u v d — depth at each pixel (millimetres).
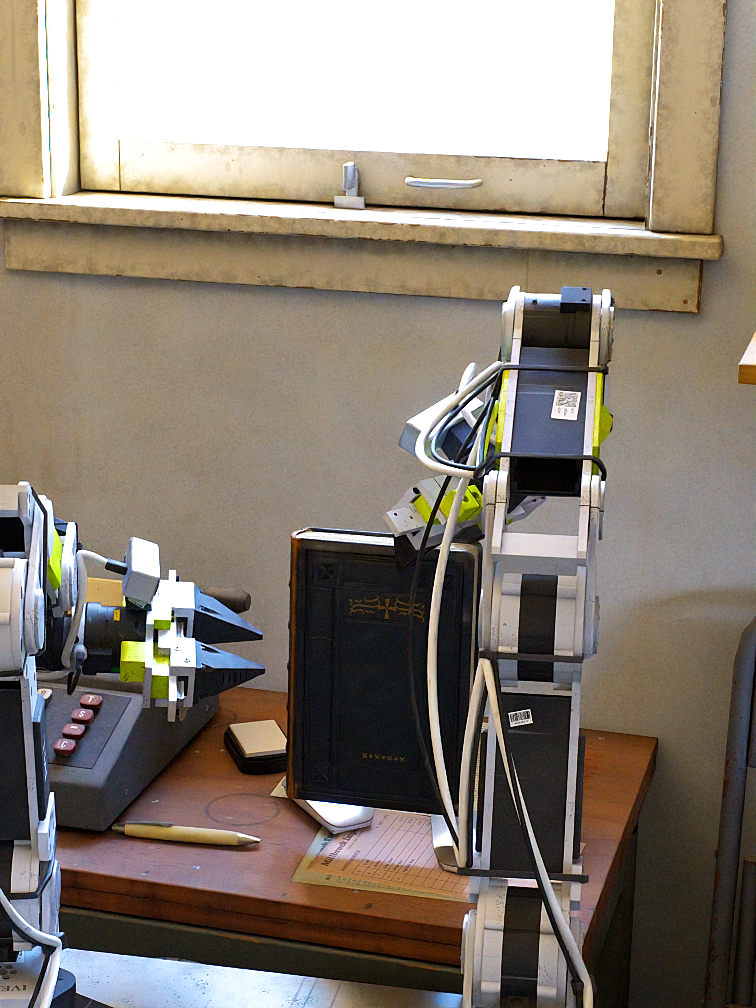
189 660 1598
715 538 1919
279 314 1981
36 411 2086
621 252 1834
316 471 2016
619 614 1968
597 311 1446
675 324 1873
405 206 1989
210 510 2061
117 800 1769
